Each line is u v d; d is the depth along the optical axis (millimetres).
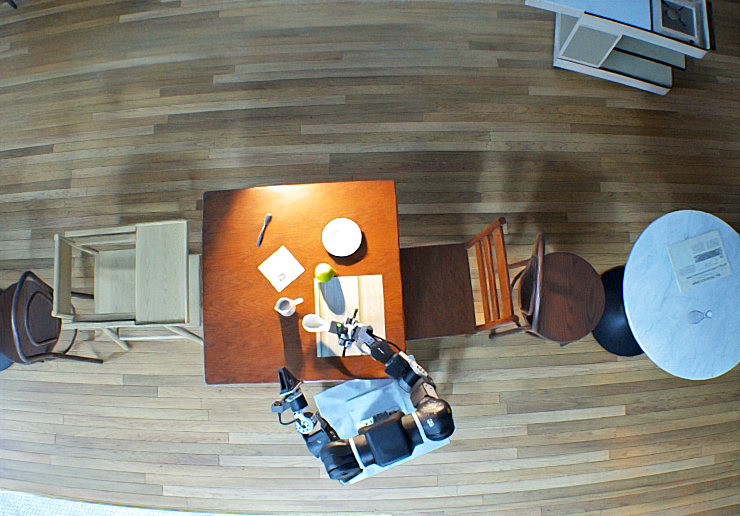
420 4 3222
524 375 2844
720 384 2816
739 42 3203
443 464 2769
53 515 2713
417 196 3010
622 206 2997
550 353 2862
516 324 2617
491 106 3101
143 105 3121
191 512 2728
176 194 3023
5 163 3074
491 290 2217
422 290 2460
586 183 3020
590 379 2835
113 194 3028
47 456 2772
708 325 2132
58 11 3264
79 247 2240
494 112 3096
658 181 3023
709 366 2102
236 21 3212
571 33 2746
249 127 3088
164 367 2861
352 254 2194
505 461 2768
